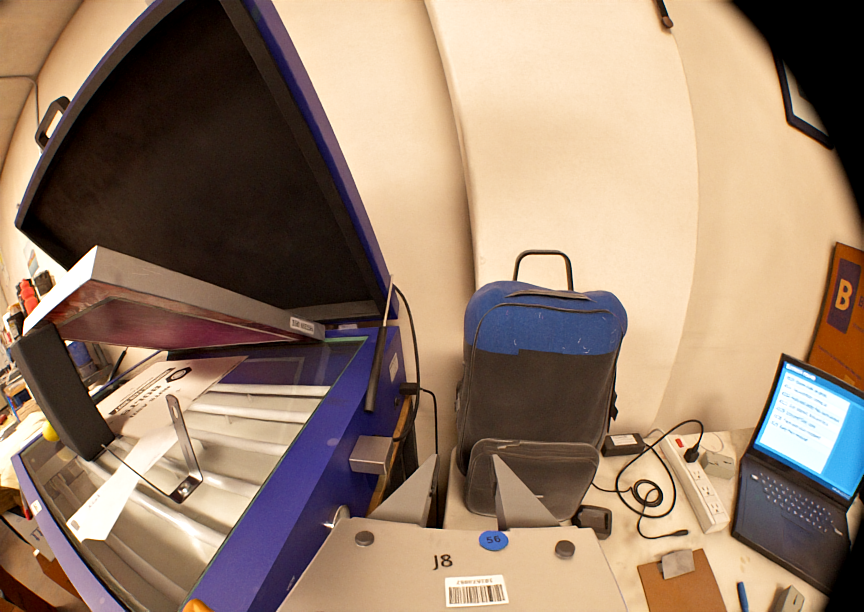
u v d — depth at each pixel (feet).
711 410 1.669
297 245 1.757
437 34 0.963
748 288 1.070
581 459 1.018
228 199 1.447
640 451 1.468
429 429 2.905
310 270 1.963
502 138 1.119
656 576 0.786
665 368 1.337
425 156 1.702
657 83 0.573
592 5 0.460
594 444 1.191
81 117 0.744
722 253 1.108
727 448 1.114
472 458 1.288
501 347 1.171
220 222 1.614
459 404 1.497
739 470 0.917
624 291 1.261
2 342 11.917
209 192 1.398
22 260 4.575
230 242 1.776
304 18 1.250
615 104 0.772
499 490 0.411
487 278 1.536
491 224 1.379
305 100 0.838
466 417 1.451
